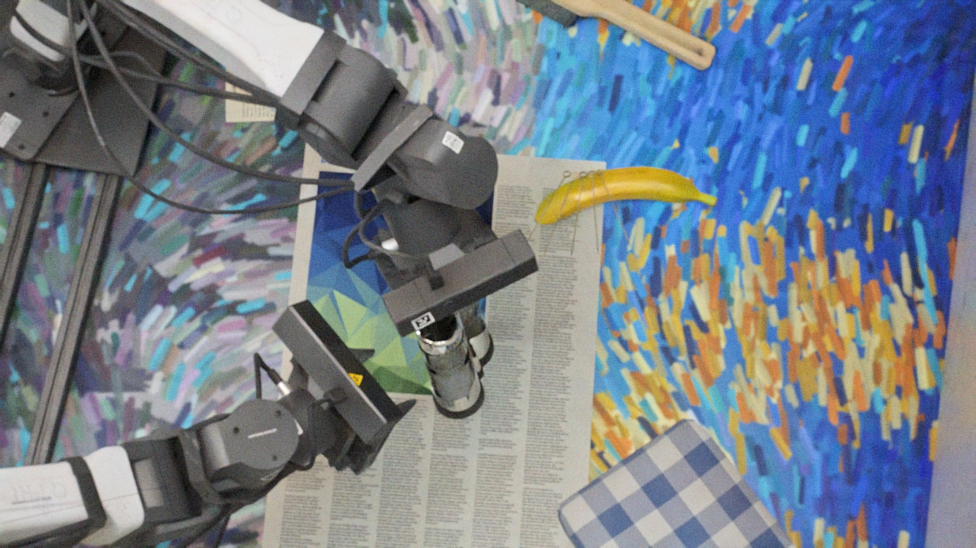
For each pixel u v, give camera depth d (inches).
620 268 70.26
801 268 70.37
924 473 68.01
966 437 63.52
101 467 54.61
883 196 71.32
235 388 68.60
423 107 55.80
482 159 56.21
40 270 69.88
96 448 67.82
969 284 67.28
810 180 71.47
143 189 54.24
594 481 67.25
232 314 69.47
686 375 69.01
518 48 73.00
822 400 68.80
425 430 68.20
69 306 68.63
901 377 69.11
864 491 67.77
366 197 70.97
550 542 67.00
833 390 68.92
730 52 73.08
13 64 67.60
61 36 63.39
